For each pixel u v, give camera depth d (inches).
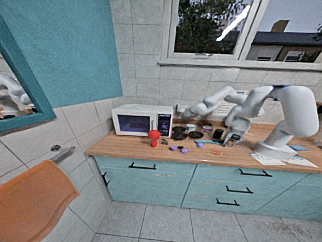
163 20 27.65
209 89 34.65
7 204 10.13
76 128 20.33
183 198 33.02
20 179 11.00
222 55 31.03
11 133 11.94
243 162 20.68
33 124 13.79
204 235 31.59
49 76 14.93
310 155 24.21
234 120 23.98
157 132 21.78
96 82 24.17
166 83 34.60
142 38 28.73
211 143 27.33
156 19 26.48
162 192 31.28
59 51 15.82
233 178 25.09
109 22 26.16
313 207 29.69
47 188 13.85
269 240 31.22
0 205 9.72
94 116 24.83
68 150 16.28
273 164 20.49
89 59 21.46
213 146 25.94
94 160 26.69
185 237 30.96
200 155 22.18
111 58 28.69
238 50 30.13
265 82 32.36
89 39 20.88
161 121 25.63
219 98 27.27
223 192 28.82
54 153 16.84
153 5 25.20
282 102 16.07
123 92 37.29
